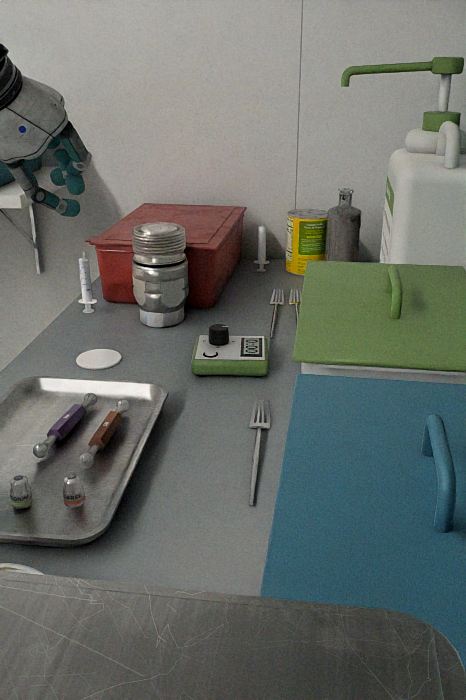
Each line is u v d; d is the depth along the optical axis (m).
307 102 1.212
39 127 0.711
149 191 1.314
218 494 0.627
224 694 0.179
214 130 1.253
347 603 0.342
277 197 1.285
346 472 0.447
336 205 1.276
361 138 1.223
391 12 1.138
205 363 0.835
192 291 1.053
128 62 1.226
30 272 1.417
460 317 0.699
